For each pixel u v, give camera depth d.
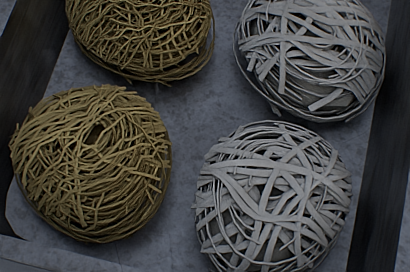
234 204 0.411
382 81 0.480
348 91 0.457
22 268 0.429
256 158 0.418
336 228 0.415
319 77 0.455
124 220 0.418
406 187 0.400
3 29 0.436
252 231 0.408
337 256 0.434
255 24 0.474
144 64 0.457
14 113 0.454
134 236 0.437
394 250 0.389
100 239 0.423
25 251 0.381
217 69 0.484
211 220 0.417
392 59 0.483
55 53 0.486
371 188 0.446
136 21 0.465
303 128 0.448
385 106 0.468
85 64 0.485
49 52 0.483
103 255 0.432
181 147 0.461
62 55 0.487
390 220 0.406
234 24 0.499
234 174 0.415
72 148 0.429
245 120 0.469
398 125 0.439
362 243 0.431
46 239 0.436
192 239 0.437
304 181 0.415
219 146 0.430
